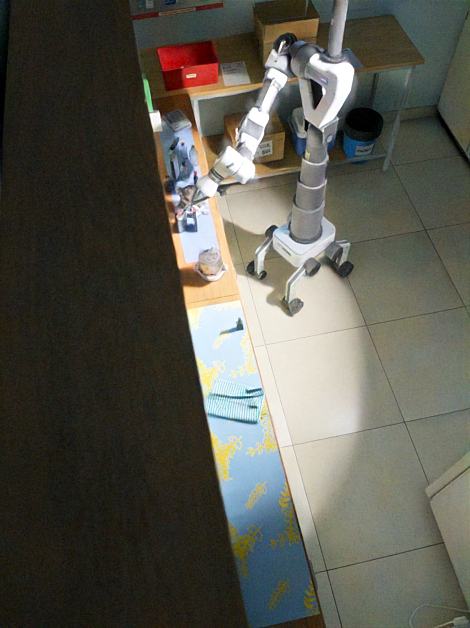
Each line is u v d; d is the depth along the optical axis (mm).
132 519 507
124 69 868
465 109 3528
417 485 2616
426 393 2861
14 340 612
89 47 905
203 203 2344
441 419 2784
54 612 468
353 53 3005
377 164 3749
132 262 664
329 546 2487
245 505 1733
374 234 3428
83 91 842
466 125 3556
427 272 3264
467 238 3389
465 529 2193
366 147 3609
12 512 513
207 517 506
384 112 3880
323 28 3145
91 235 688
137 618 464
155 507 512
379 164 3748
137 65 873
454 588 2375
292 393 2883
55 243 683
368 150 3644
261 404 1898
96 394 574
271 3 2870
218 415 1880
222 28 3111
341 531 2519
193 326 2084
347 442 2737
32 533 503
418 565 2431
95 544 496
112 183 735
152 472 529
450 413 2800
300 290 3225
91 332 614
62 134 791
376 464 2675
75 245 681
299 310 3126
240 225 3503
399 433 2753
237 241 3436
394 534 2504
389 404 2835
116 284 648
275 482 1767
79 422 558
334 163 3555
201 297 2156
